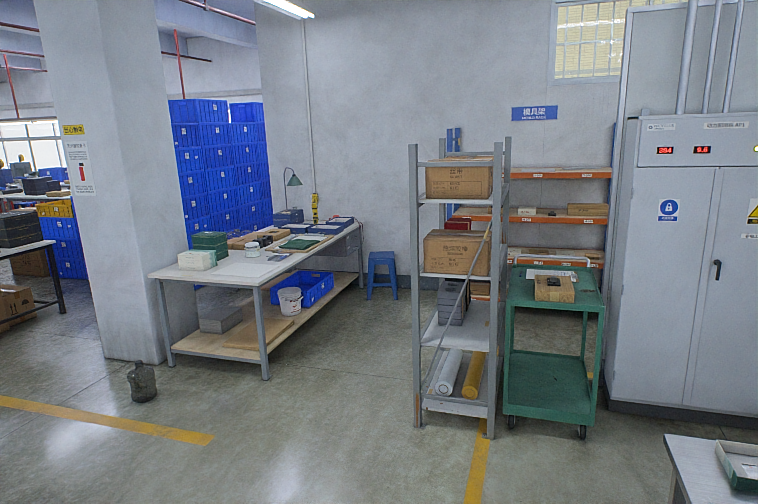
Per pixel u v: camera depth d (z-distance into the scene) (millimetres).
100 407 3293
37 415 3225
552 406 2824
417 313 2751
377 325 4479
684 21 2676
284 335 3901
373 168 5208
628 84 2833
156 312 3816
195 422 3084
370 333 4312
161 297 3664
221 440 2896
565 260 4389
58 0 3259
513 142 4708
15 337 4502
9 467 2725
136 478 2602
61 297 5033
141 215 3625
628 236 2707
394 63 4860
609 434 2823
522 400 2896
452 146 4422
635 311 2799
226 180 6123
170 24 6976
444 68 4727
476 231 2819
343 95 5103
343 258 5596
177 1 6952
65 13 3269
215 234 3903
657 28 2721
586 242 4739
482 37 4553
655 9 2698
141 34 3547
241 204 6448
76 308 5203
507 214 3272
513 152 4732
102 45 3246
